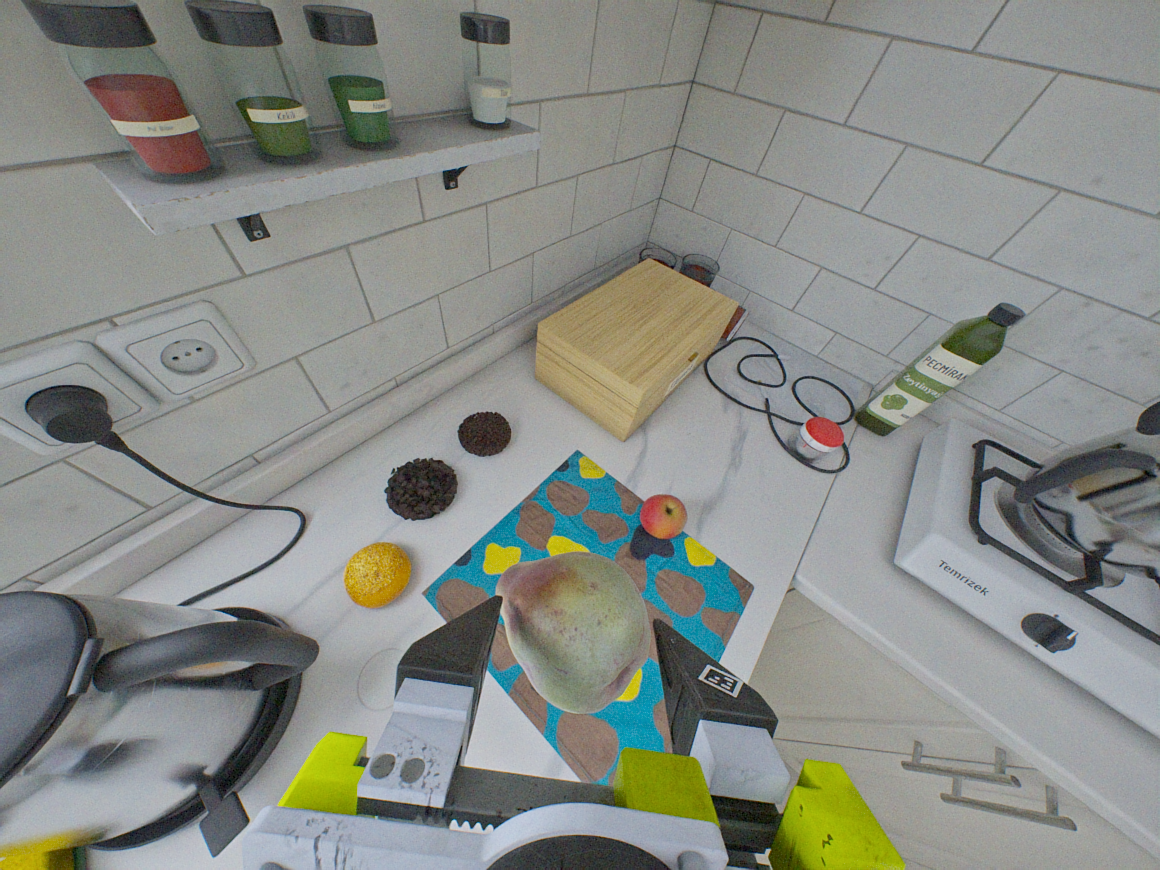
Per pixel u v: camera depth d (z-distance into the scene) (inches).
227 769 12.27
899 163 23.28
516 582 7.26
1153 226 18.78
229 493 17.36
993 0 18.23
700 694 4.95
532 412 25.00
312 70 11.99
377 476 20.83
